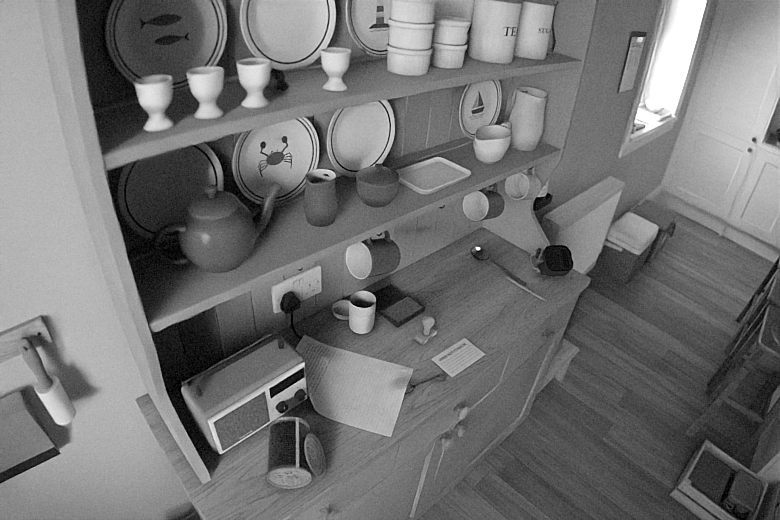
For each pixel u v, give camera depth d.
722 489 1.606
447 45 0.909
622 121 2.419
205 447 0.924
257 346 0.925
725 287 2.981
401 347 1.212
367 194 0.964
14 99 0.597
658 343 2.491
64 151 0.692
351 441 0.971
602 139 2.312
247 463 0.905
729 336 2.550
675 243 3.436
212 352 1.094
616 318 2.661
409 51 0.834
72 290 0.809
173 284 0.752
